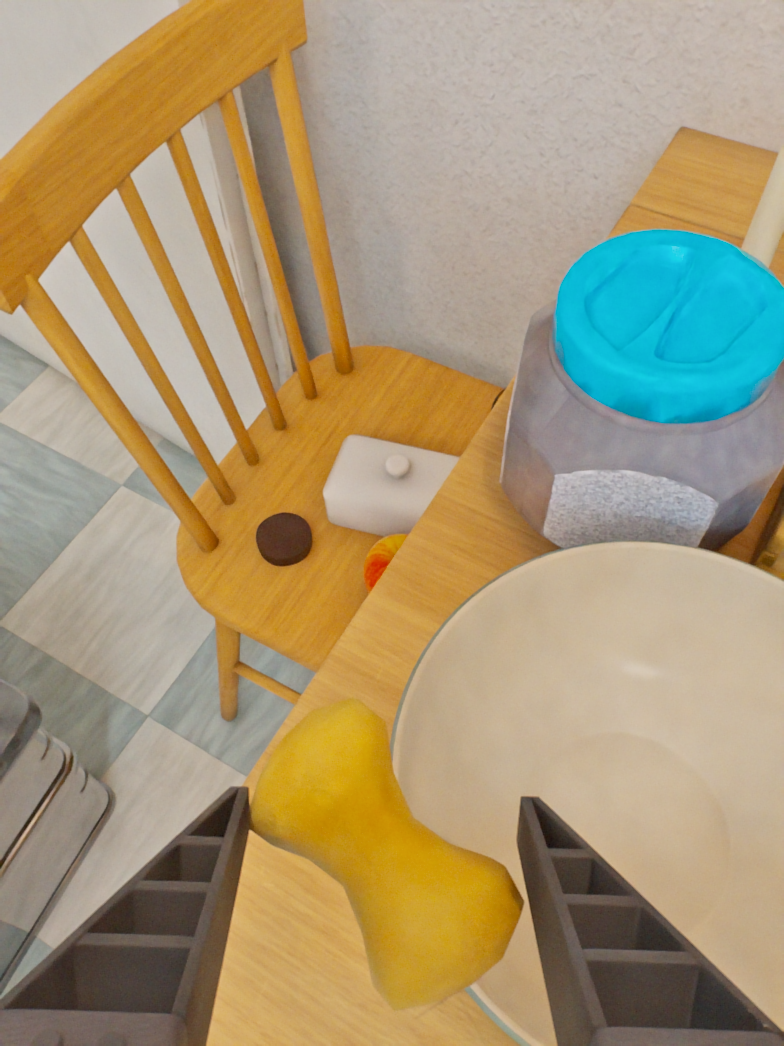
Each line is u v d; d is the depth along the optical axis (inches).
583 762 18.46
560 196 35.58
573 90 31.85
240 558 35.20
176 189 37.70
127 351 54.02
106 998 5.81
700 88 29.44
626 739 18.69
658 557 17.18
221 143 34.45
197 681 51.46
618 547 17.06
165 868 6.66
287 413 39.19
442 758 16.99
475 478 22.91
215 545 35.32
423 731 16.43
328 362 40.75
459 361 46.80
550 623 18.12
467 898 6.97
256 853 18.05
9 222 22.61
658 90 30.23
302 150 32.30
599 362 16.40
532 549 21.68
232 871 6.82
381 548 32.05
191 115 28.04
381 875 7.15
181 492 32.44
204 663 52.06
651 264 18.01
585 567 17.39
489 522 22.15
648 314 17.40
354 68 36.12
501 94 33.49
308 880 17.73
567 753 18.58
